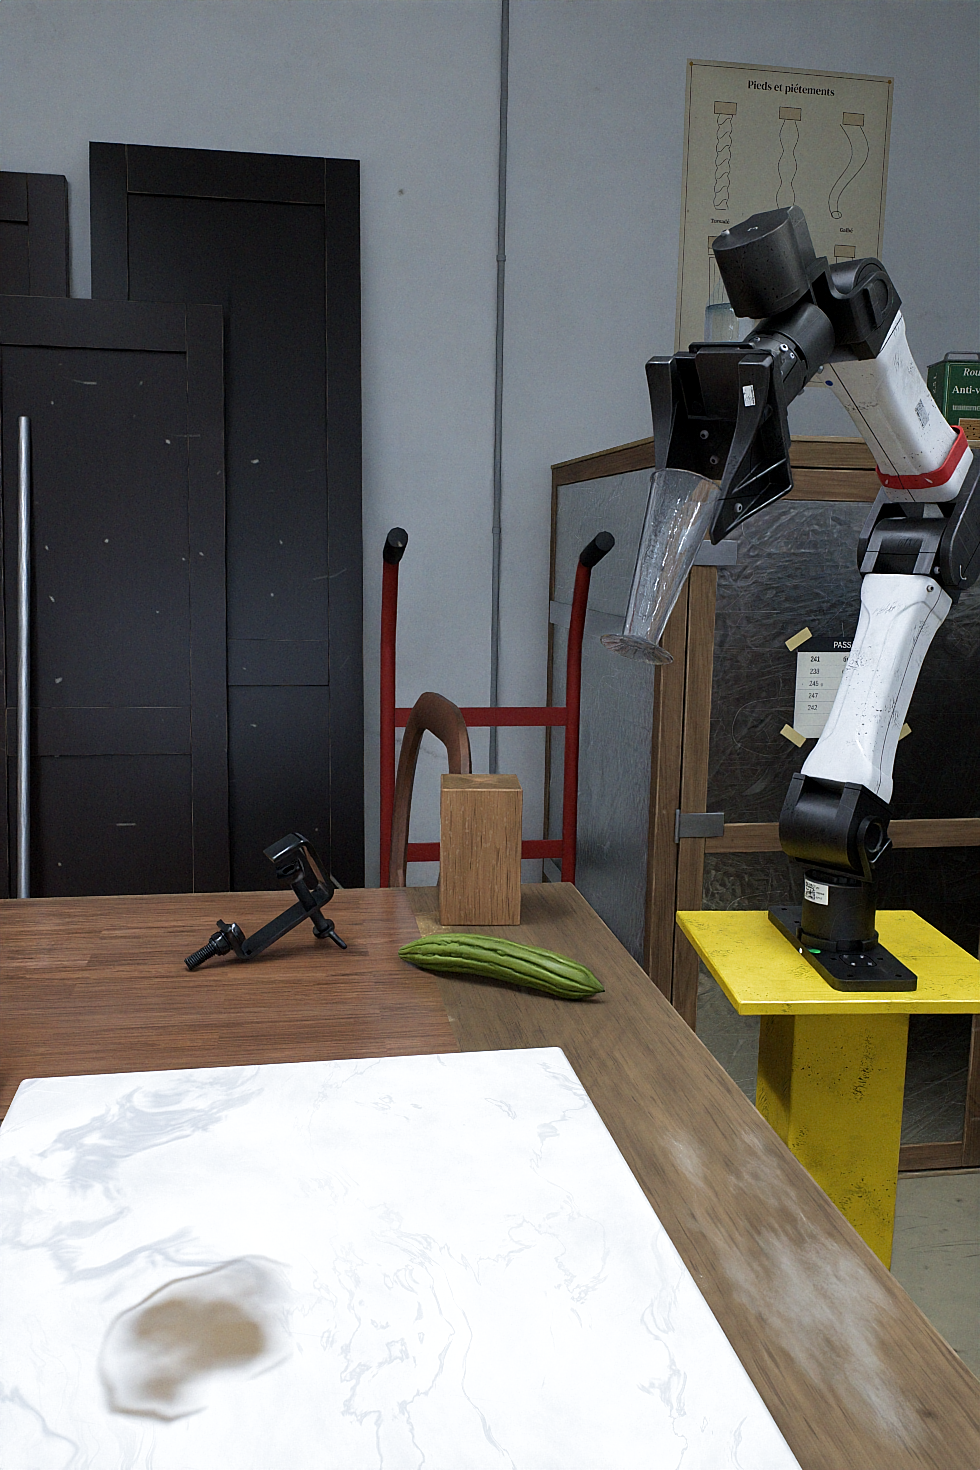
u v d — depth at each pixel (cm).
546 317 273.6
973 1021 215.9
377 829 286.1
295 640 259.8
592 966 109.5
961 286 288.4
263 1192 62.8
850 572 198.9
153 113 253.8
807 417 287.3
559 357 275.5
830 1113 103.7
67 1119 70.3
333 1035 92.6
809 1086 103.1
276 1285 55.0
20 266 249.9
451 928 119.6
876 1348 57.8
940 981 99.4
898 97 278.8
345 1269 56.3
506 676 285.3
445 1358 50.3
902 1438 52.0
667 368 83.3
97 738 250.2
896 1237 200.0
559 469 268.7
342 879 263.3
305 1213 61.0
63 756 250.4
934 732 206.0
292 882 108.3
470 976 106.4
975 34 279.4
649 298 276.8
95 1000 98.8
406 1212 61.2
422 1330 52.1
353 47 258.1
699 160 273.2
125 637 251.6
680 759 198.8
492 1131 69.8
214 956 109.7
